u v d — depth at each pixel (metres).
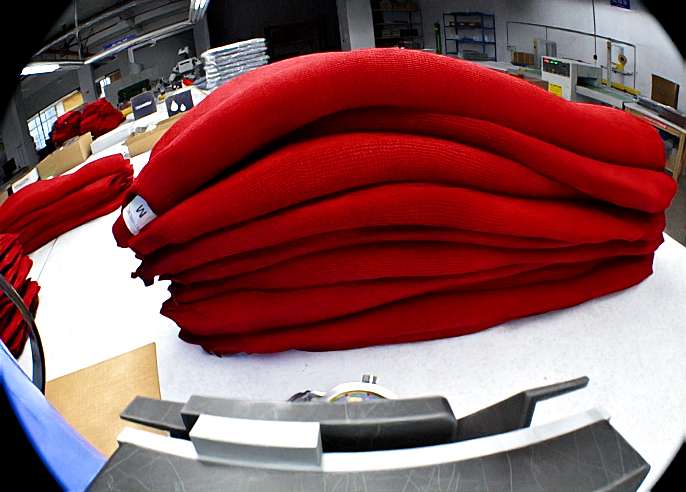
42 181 0.707
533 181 0.262
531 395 0.064
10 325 0.332
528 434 0.051
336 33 13.778
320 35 15.473
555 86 3.322
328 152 0.234
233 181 0.241
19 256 0.410
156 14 9.229
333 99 0.224
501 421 0.076
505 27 6.514
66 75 10.155
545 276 0.348
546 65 3.286
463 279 0.311
